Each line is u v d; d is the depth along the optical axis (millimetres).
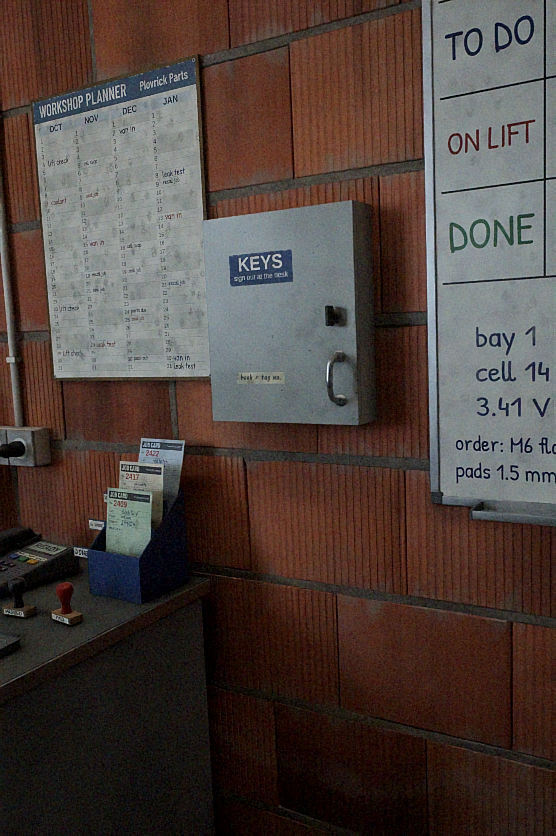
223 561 1561
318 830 1523
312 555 1450
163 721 1449
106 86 1546
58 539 1805
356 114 1291
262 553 1510
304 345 1305
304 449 1428
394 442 1331
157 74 1478
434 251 1233
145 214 1536
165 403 1585
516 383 1196
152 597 1432
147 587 1419
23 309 1766
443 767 1363
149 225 1535
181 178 1480
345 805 1483
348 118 1299
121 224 1572
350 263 1242
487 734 1313
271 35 1353
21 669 1152
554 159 1126
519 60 1133
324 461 1411
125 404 1642
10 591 1364
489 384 1218
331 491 1411
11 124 1709
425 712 1368
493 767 1314
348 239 1238
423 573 1335
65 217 1649
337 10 1284
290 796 1549
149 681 1410
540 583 1232
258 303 1341
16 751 1147
